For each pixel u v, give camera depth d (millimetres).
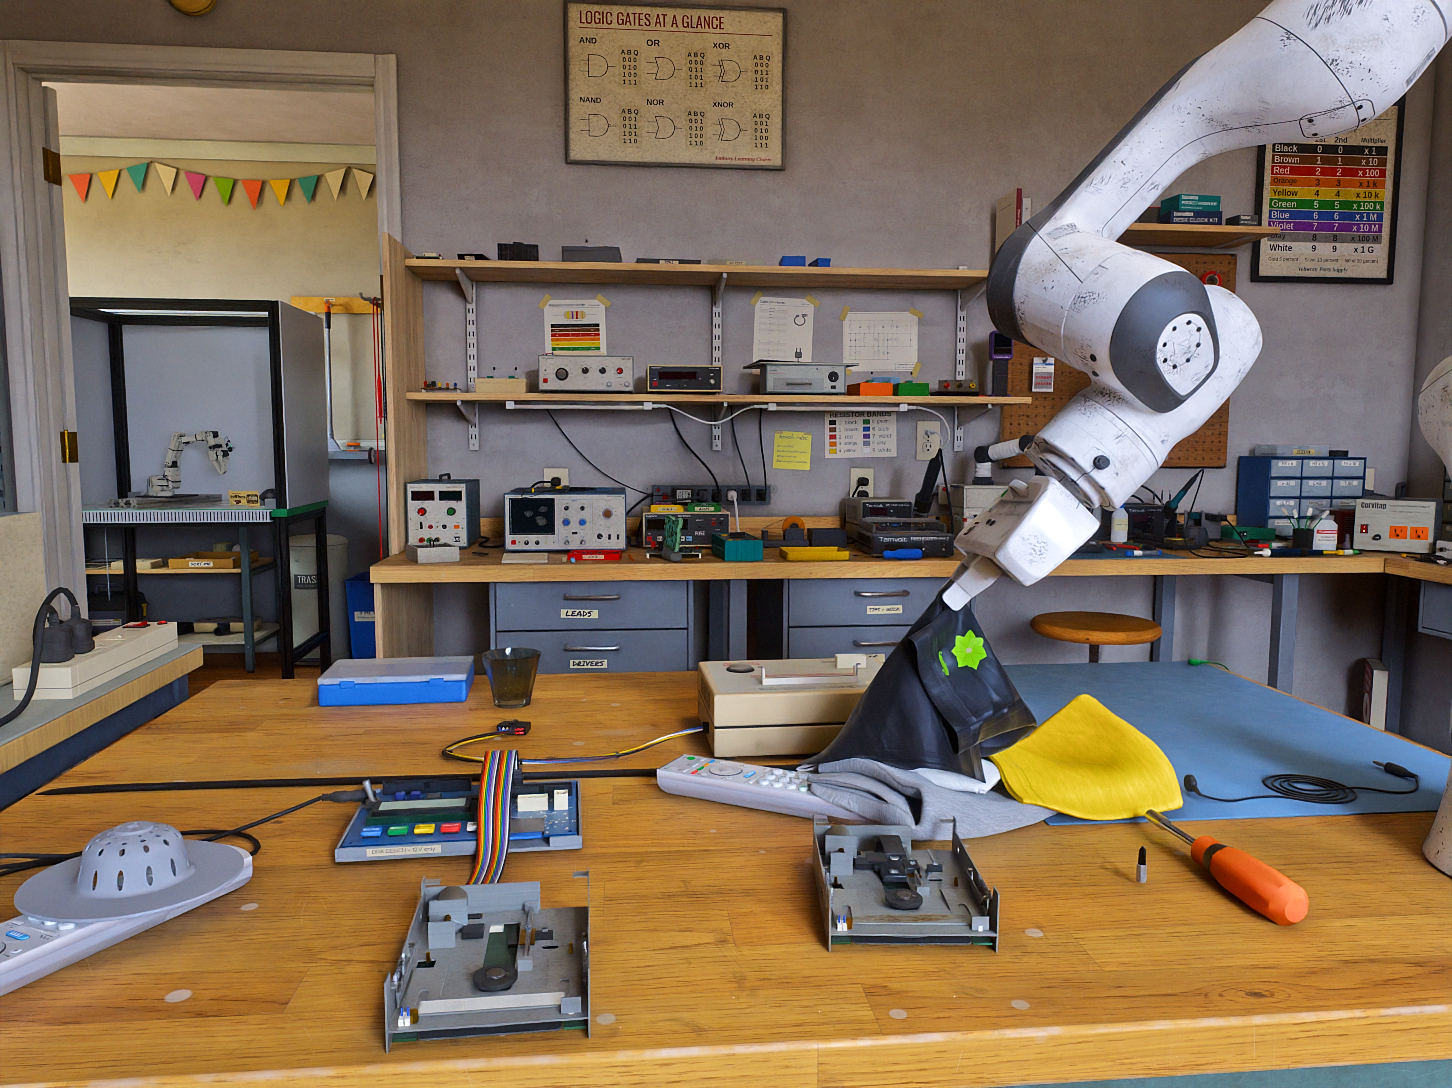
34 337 2807
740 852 769
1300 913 648
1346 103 707
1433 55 701
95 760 981
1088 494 814
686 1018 549
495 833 753
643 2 2860
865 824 808
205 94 4166
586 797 885
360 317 5009
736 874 730
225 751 1011
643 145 2906
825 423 3044
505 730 1063
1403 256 3173
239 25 2777
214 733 1071
